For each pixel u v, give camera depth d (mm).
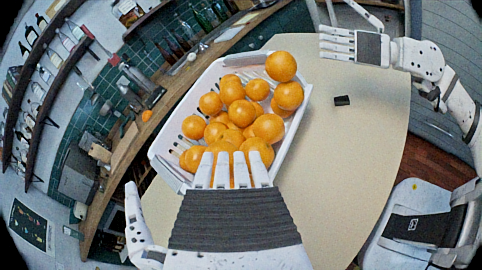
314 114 441
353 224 249
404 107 301
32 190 361
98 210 568
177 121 418
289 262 60
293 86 326
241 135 345
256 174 159
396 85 341
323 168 350
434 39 250
